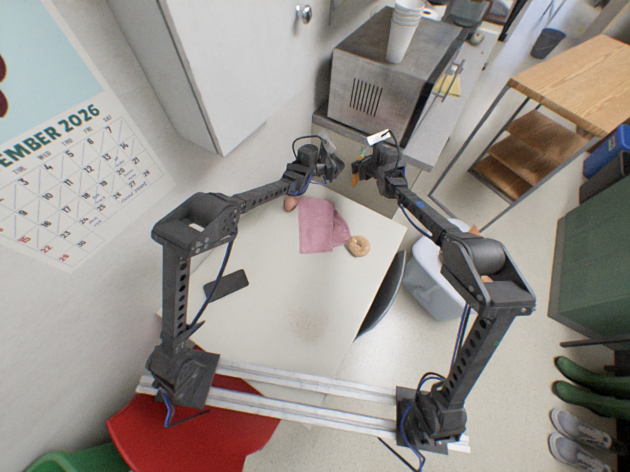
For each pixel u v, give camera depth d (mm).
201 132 529
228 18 412
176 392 583
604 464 1203
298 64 638
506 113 2781
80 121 424
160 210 662
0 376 510
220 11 394
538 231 1995
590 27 3084
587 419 1376
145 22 371
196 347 1034
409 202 656
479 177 2227
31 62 346
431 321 1598
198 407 674
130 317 756
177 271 439
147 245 681
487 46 1588
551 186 2253
